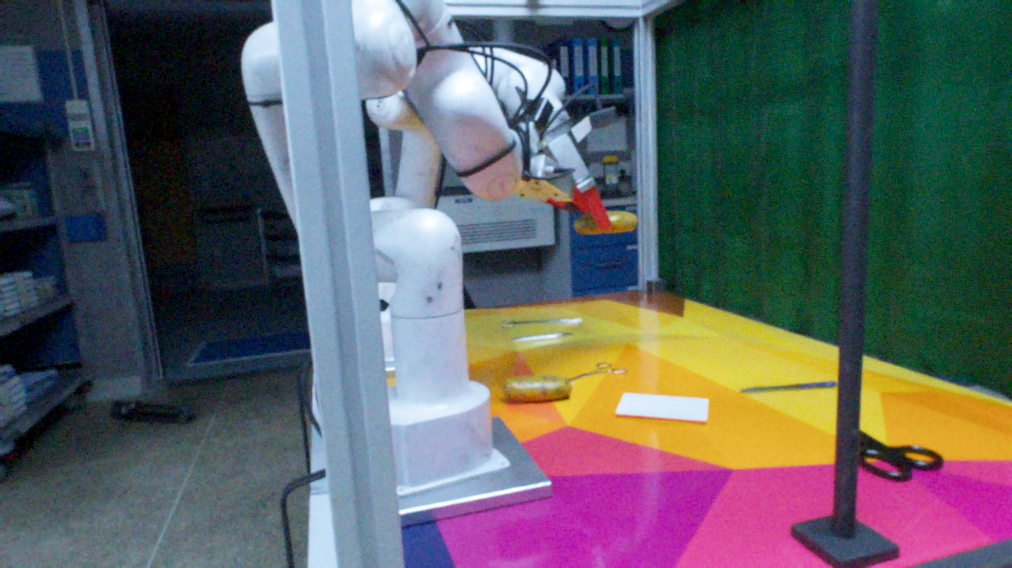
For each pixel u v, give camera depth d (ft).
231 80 21.632
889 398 2.853
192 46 21.148
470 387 2.379
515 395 3.009
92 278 11.085
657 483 2.214
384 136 12.090
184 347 14.723
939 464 2.189
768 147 4.051
